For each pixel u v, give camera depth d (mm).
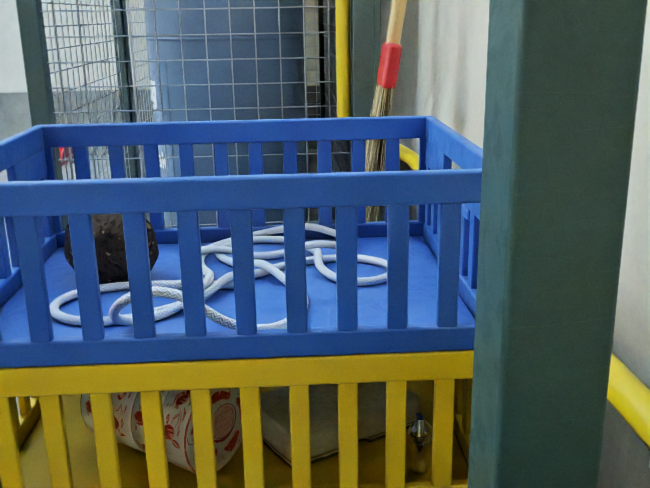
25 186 604
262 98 1661
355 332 657
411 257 908
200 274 635
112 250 801
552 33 347
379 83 1190
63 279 853
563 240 376
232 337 652
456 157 786
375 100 1227
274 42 1646
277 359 661
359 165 970
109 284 808
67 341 646
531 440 409
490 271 410
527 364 395
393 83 1164
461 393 828
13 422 670
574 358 396
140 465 781
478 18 1073
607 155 365
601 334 393
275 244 969
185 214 619
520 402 402
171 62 1647
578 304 387
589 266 381
